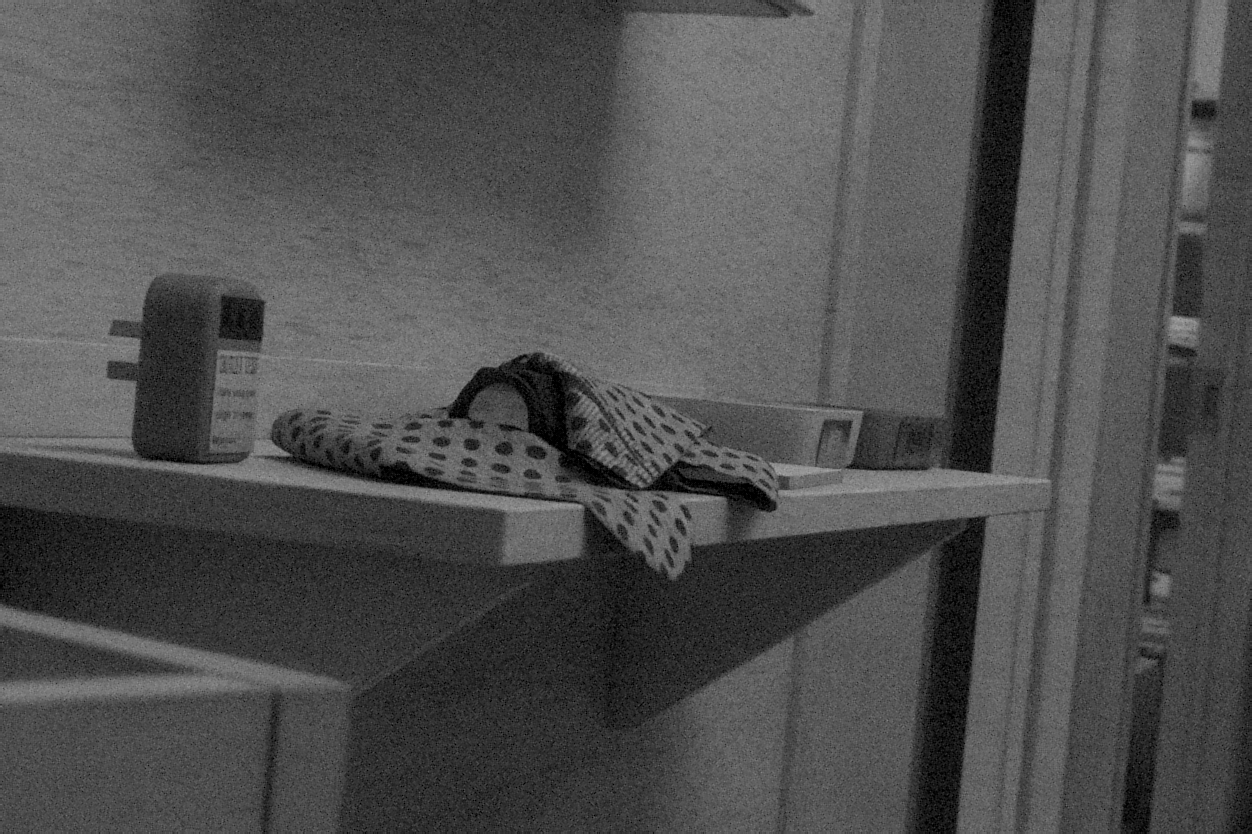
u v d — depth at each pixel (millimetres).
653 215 1483
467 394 900
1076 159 2808
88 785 411
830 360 1823
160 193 983
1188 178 5744
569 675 1429
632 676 1486
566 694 1428
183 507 789
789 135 1708
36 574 904
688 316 1556
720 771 1701
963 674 2994
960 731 2995
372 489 783
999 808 2845
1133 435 3072
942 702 3003
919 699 2872
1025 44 2973
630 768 1537
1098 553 2930
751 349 1676
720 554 1467
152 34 967
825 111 1778
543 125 1321
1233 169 4163
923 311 2867
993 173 2985
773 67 1663
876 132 2889
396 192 1171
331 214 1114
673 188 1510
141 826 420
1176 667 4190
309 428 888
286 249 1080
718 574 1467
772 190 1685
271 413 1065
